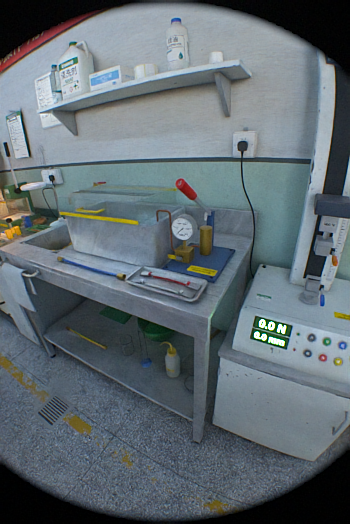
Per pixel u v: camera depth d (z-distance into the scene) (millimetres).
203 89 880
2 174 1931
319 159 642
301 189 872
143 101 1026
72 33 1011
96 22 927
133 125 1108
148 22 836
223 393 864
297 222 935
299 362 659
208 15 723
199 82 846
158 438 1045
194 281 731
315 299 761
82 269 868
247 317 748
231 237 1058
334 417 642
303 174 844
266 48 702
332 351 622
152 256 807
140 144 1138
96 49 1004
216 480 859
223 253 890
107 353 1275
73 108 1163
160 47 873
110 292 761
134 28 875
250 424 873
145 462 947
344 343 608
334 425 656
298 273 831
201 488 834
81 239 968
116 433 1073
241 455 944
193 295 666
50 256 994
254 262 1114
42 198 1763
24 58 1234
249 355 743
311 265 791
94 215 851
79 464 935
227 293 1277
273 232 1005
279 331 696
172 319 663
